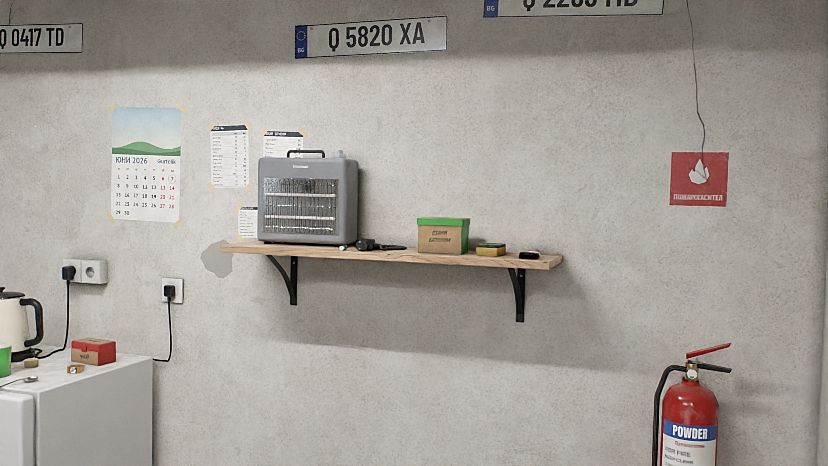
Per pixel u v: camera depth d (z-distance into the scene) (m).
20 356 2.547
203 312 2.662
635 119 2.186
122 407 2.531
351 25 2.441
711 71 2.118
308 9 2.487
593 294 2.244
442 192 2.374
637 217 2.196
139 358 2.638
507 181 2.309
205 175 2.635
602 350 2.243
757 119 2.087
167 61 2.662
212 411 2.668
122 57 2.719
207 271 2.649
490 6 2.300
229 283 2.624
